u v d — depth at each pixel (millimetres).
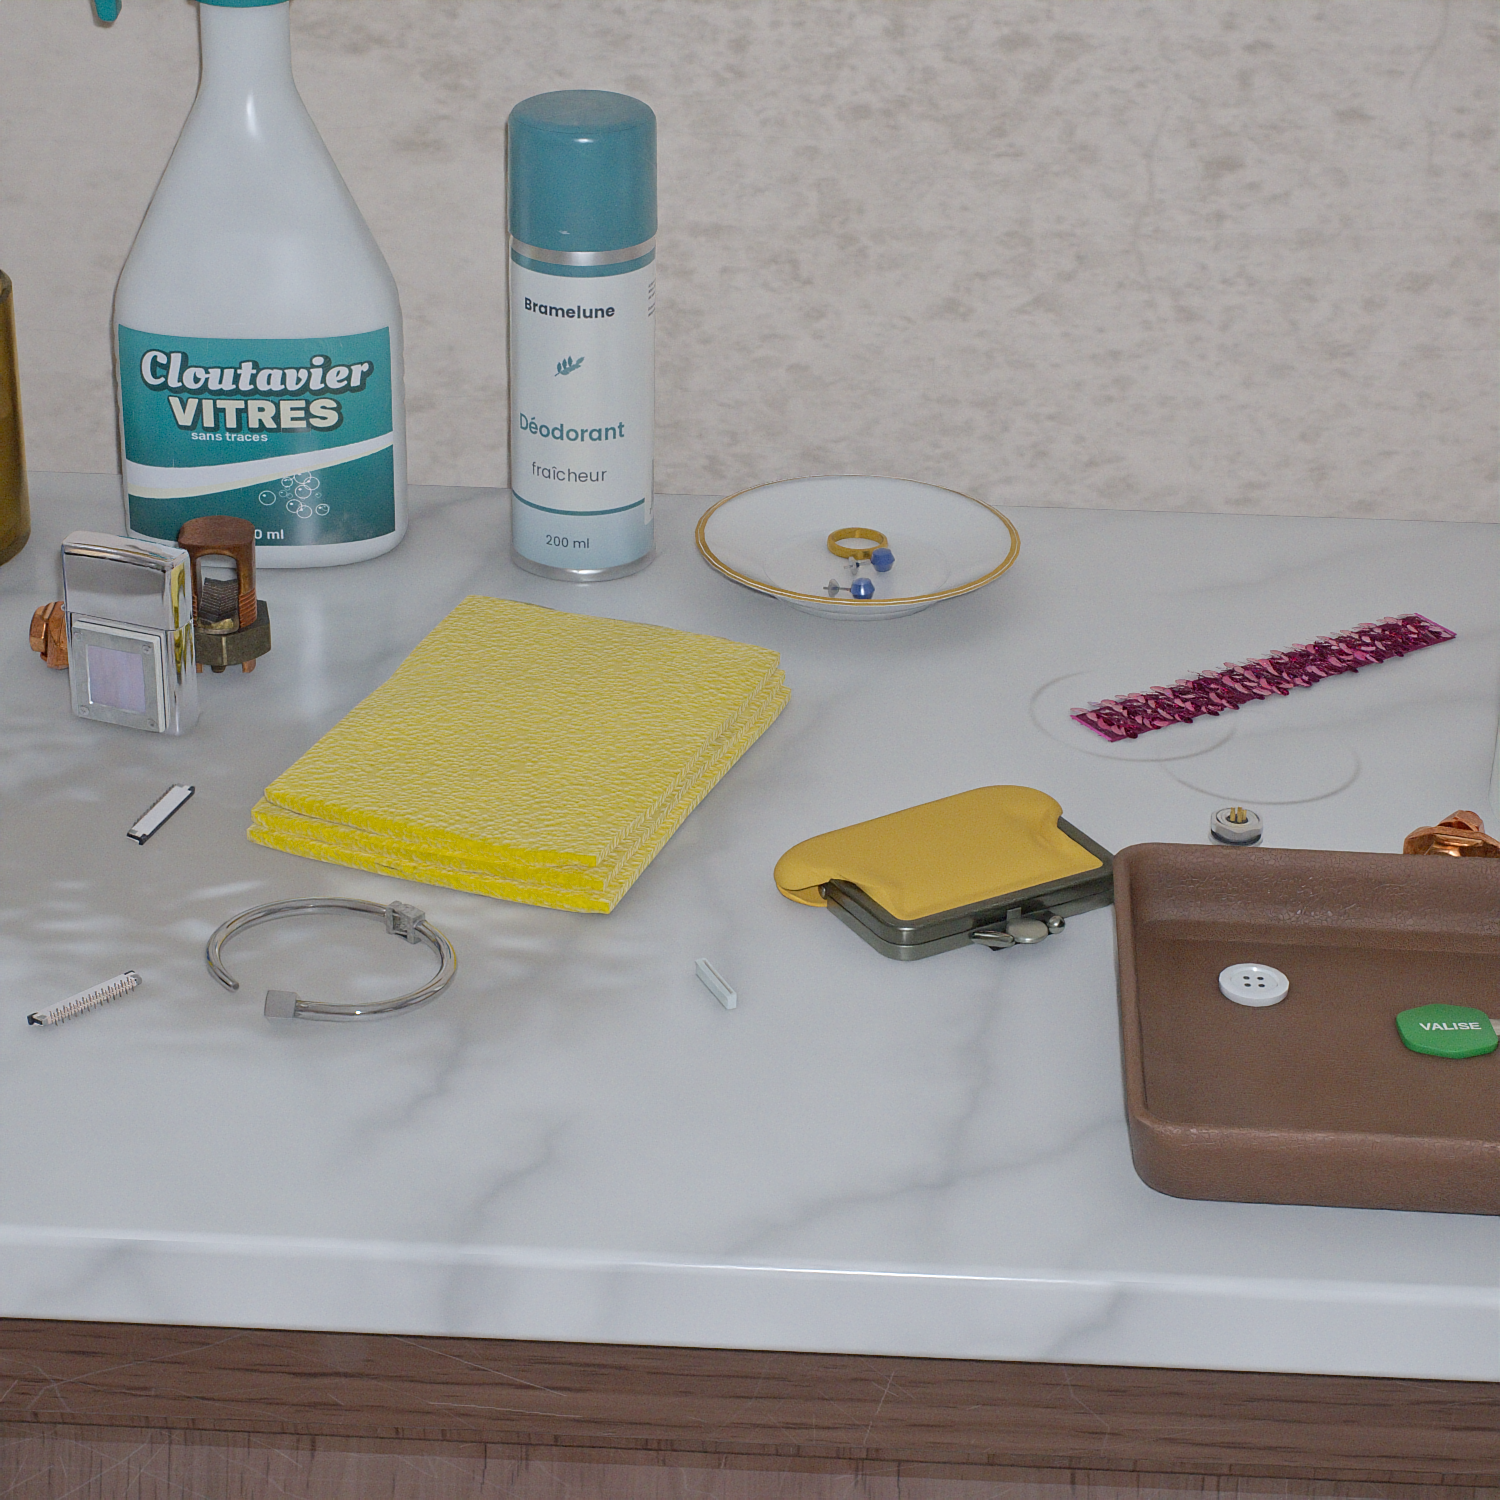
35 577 1139
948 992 920
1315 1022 903
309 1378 854
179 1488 876
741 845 988
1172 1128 819
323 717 1054
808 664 1093
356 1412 858
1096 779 1028
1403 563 1170
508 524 1184
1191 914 944
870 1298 814
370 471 1136
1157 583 1151
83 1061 882
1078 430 1207
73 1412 863
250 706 1059
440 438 1219
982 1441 854
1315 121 1154
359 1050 889
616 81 1159
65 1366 856
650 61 1155
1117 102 1154
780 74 1155
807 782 1023
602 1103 870
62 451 1227
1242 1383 842
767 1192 837
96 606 1028
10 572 1142
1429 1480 855
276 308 1105
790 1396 850
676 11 1147
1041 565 1162
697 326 1196
